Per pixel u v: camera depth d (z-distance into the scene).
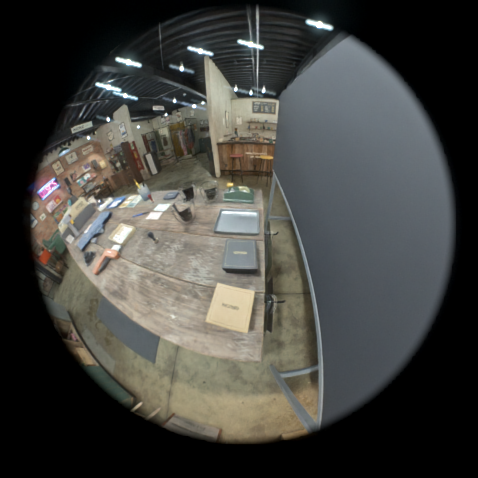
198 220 0.447
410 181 0.051
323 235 0.287
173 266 0.305
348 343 0.108
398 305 0.051
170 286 0.261
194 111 4.359
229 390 0.386
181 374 0.438
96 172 2.276
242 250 0.299
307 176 0.379
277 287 1.065
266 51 0.757
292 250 1.374
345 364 0.083
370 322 0.086
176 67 0.922
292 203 0.549
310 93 0.230
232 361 0.585
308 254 0.368
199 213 0.478
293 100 0.373
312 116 0.268
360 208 0.156
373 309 0.091
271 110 2.991
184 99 2.970
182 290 0.257
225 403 0.287
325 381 0.095
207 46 0.573
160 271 0.289
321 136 0.251
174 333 0.177
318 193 0.313
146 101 1.909
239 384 0.431
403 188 0.064
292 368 0.501
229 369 0.531
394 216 0.083
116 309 0.689
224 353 0.159
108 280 0.228
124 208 0.548
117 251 0.302
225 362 0.575
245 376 0.486
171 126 4.049
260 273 0.298
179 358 0.545
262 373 0.500
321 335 0.196
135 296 0.220
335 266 0.221
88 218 0.485
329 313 0.199
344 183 0.196
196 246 0.360
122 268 0.273
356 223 0.167
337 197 0.226
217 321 0.180
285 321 0.821
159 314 0.203
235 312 0.194
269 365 0.549
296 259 1.282
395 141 0.057
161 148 4.809
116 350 0.368
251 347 0.170
